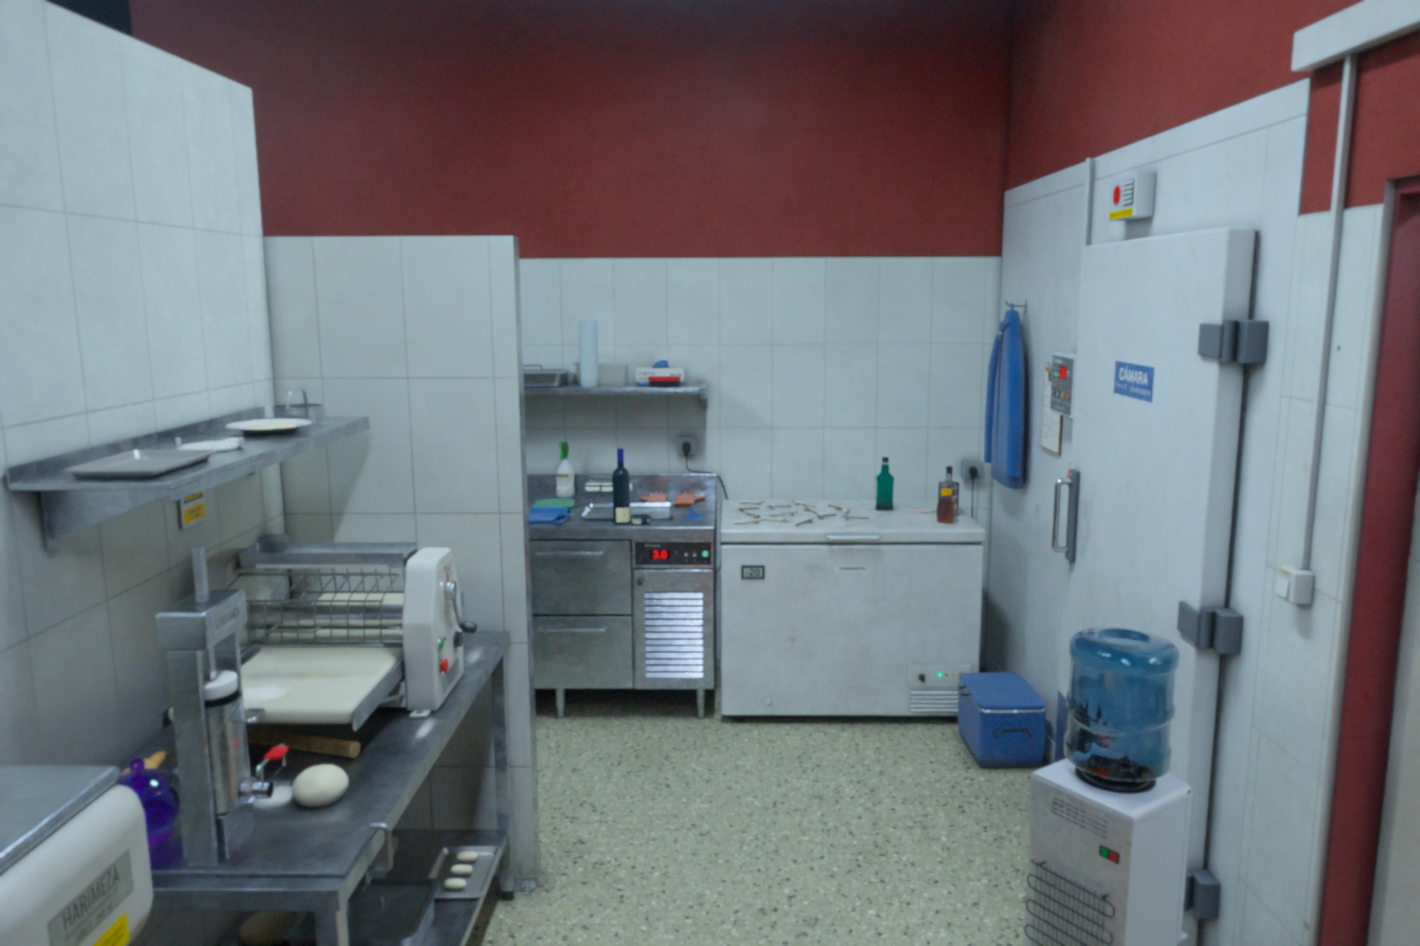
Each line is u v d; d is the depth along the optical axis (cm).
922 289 486.5
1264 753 245.6
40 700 198.7
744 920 307.7
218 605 177.1
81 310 211.3
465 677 270.7
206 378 261.5
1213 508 257.9
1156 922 224.7
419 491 304.9
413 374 299.1
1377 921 221.4
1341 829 221.0
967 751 420.6
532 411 498.8
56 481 190.7
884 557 432.7
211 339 264.1
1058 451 396.5
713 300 488.7
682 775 400.5
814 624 438.0
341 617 254.7
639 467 502.8
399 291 295.1
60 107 204.8
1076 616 354.8
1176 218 293.7
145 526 234.3
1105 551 327.2
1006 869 334.4
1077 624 353.8
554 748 424.8
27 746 195.0
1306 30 220.0
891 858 341.1
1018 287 455.6
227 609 179.9
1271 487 242.2
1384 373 204.6
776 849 346.9
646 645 440.4
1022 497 449.7
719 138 476.9
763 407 497.0
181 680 174.0
